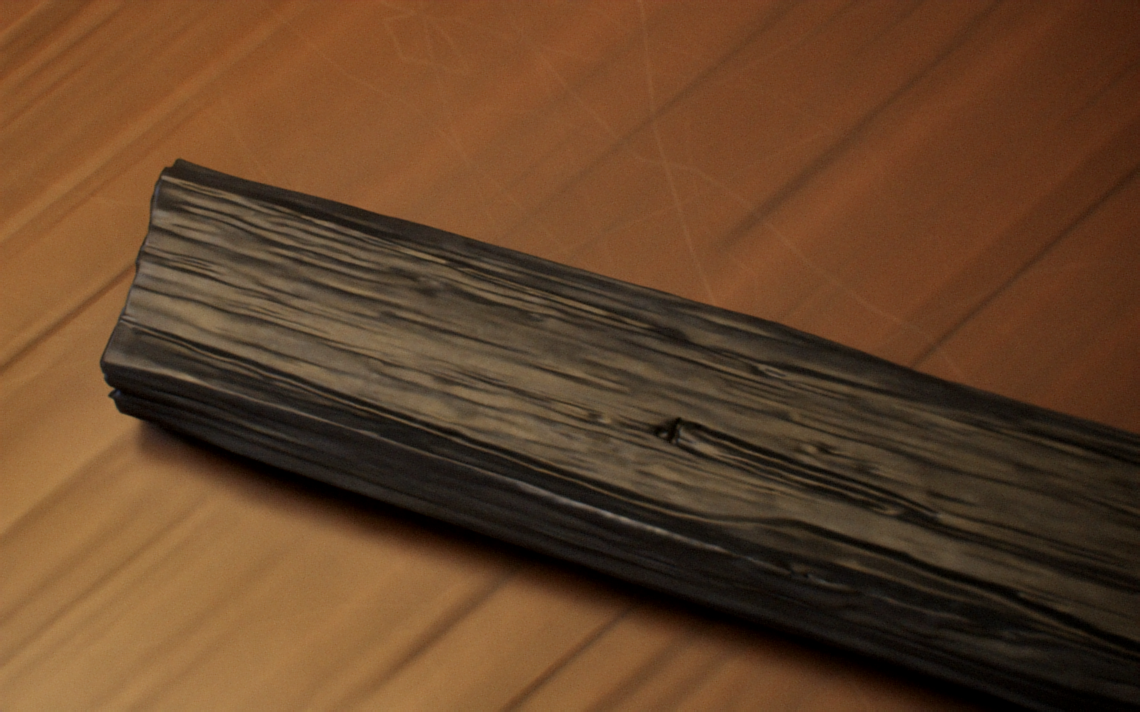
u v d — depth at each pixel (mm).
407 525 208
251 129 221
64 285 217
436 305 203
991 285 213
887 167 218
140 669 205
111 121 222
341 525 208
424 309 203
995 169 217
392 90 222
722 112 220
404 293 204
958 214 216
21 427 212
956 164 217
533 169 219
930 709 201
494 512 200
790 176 218
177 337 203
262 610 206
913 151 218
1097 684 191
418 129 221
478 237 217
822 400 200
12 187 220
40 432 212
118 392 205
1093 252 214
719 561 195
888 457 198
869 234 215
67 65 224
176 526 209
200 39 224
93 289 216
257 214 207
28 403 213
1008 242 215
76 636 206
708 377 200
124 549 208
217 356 203
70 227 219
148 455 211
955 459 198
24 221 219
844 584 193
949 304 213
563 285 204
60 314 216
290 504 209
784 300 214
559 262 216
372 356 202
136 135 221
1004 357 211
